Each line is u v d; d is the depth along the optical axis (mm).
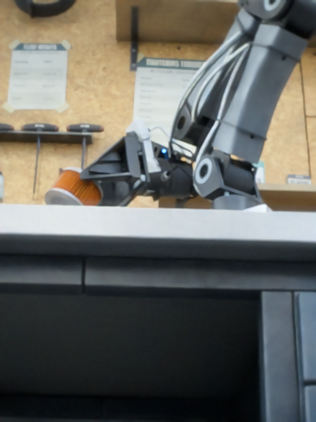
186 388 1578
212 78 1152
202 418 1645
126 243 951
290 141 1998
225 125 1148
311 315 936
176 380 1523
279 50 1112
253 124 1136
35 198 1898
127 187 1216
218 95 1219
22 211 945
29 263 976
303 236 944
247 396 1338
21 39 2112
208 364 1419
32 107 2013
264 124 1146
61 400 1648
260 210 981
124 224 942
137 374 1487
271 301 966
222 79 1209
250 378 1310
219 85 1212
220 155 1142
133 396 1645
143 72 2075
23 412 1634
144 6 1997
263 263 988
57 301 1136
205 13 2018
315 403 888
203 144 1262
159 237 937
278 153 1981
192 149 1974
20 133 1930
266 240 941
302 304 942
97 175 1165
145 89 2051
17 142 1967
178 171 1249
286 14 1099
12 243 956
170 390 1594
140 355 1374
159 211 952
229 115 1146
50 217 943
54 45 2105
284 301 966
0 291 990
